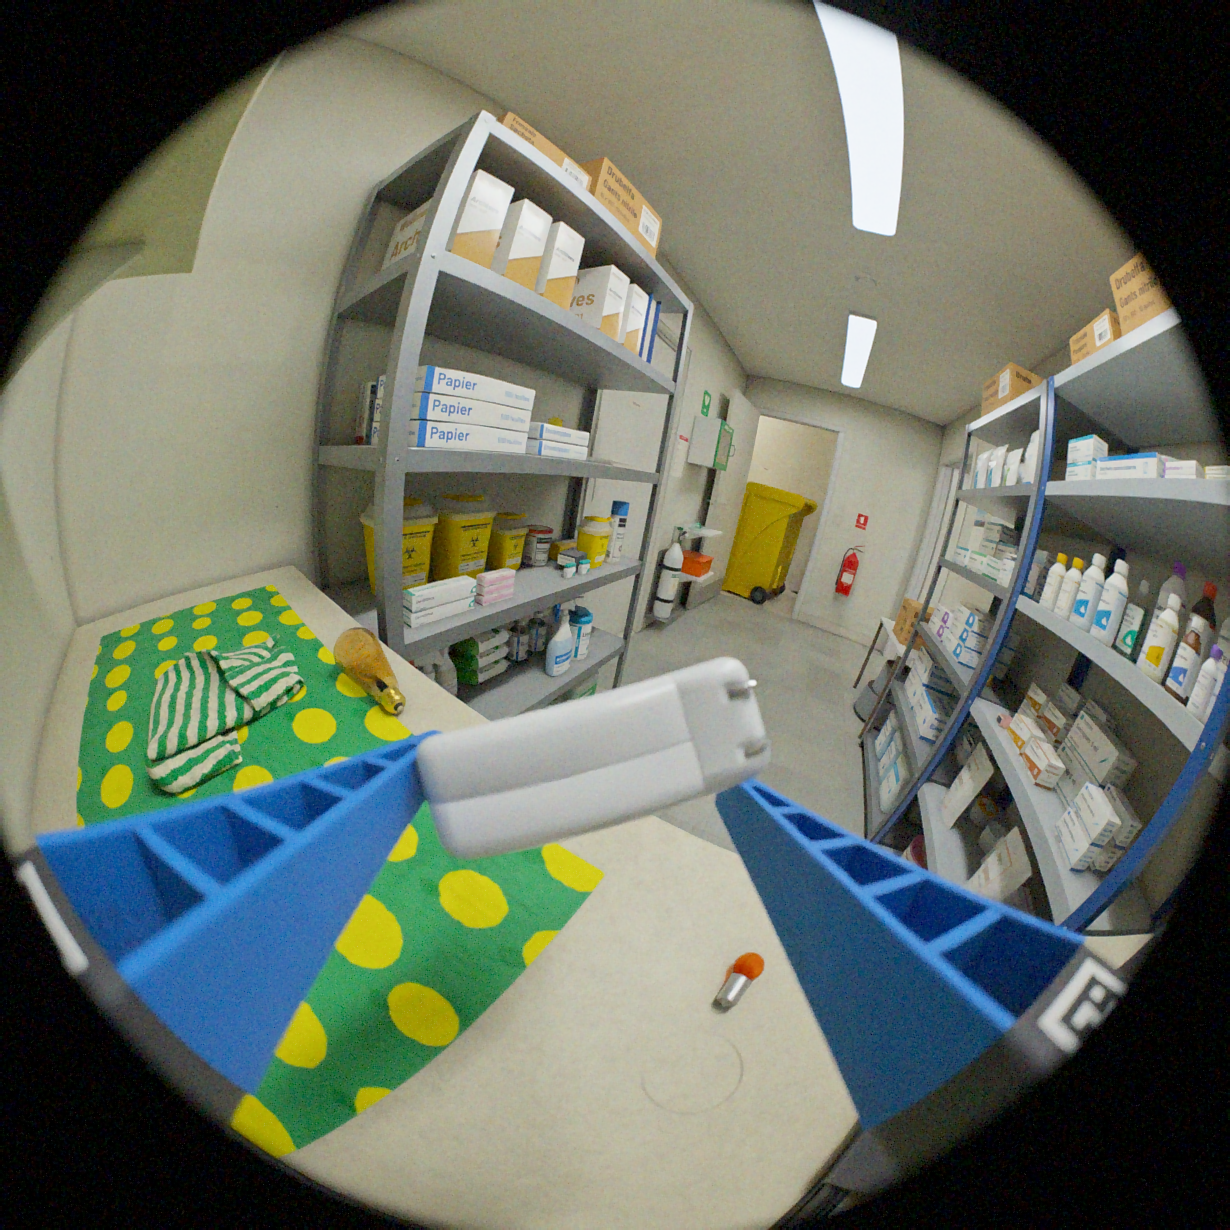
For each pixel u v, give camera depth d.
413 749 0.076
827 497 3.400
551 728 0.071
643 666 2.451
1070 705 0.524
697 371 2.358
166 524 0.421
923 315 1.141
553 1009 0.152
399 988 0.138
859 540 3.340
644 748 0.071
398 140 0.351
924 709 1.276
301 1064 0.056
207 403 0.415
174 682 0.261
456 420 0.652
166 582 0.450
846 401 3.019
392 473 0.537
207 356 0.364
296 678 0.357
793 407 3.325
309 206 0.337
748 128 0.458
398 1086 0.073
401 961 0.157
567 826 0.067
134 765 0.164
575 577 1.219
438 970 0.160
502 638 1.223
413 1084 0.078
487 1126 0.064
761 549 4.026
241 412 0.495
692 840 0.303
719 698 0.074
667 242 1.362
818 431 4.344
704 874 0.269
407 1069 0.086
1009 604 0.753
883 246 0.806
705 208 1.001
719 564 3.892
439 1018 0.128
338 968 0.133
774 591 4.684
